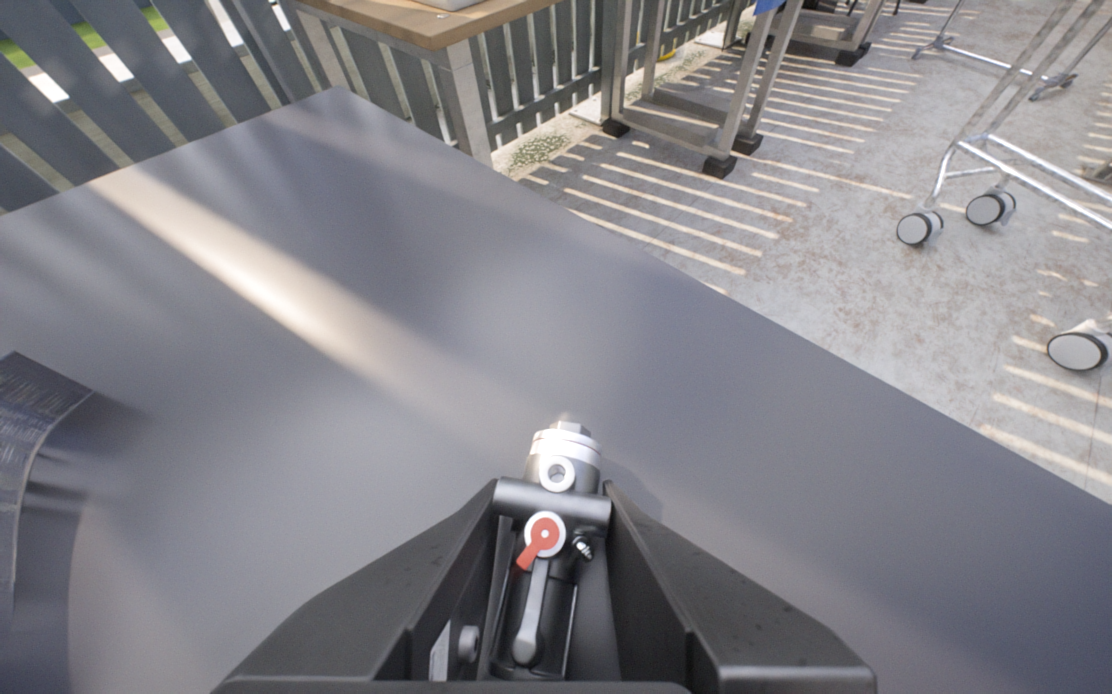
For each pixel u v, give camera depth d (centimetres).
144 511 13.9
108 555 13.1
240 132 30.7
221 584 12.4
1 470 14.2
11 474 14.4
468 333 17.7
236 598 12.1
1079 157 158.0
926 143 169.7
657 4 161.2
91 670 11.3
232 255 21.9
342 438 15.1
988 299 119.0
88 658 11.4
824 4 250.4
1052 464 90.4
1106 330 96.8
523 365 16.6
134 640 11.6
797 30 222.8
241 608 12.0
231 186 26.1
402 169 26.2
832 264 131.0
